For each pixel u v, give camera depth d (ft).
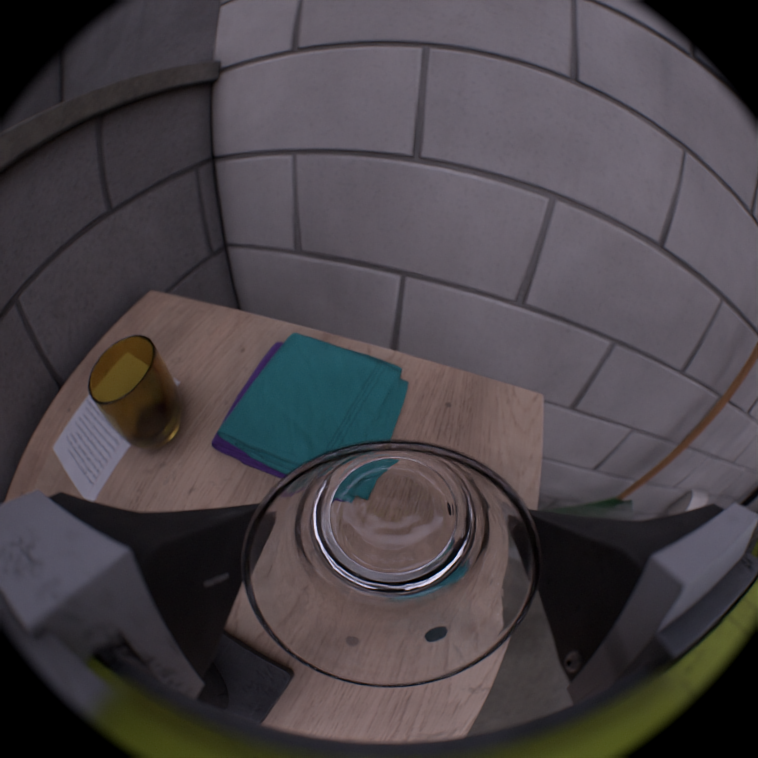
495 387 1.071
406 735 0.338
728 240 0.710
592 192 1.076
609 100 0.674
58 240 0.734
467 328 1.909
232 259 2.098
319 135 1.312
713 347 1.178
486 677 0.459
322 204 1.619
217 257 1.987
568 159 1.018
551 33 0.510
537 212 1.275
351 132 1.267
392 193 1.465
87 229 0.902
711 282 0.957
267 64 0.993
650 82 0.416
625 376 1.676
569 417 2.108
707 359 1.255
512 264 1.524
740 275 0.761
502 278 1.602
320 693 0.431
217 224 1.851
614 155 0.880
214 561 0.182
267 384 0.944
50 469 0.661
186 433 0.875
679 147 0.601
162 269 1.532
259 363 1.038
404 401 1.013
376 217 1.590
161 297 1.344
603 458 2.295
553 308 1.598
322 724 0.356
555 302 1.569
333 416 0.894
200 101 1.119
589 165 0.987
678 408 1.615
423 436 0.933
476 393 1.049
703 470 1.849
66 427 0.798
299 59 0.965
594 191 1.067
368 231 1.665
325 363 1.019
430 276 1.750
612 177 0.967
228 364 1.073
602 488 2.569
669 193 0.831
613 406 1.875
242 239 1.947
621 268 1.260
